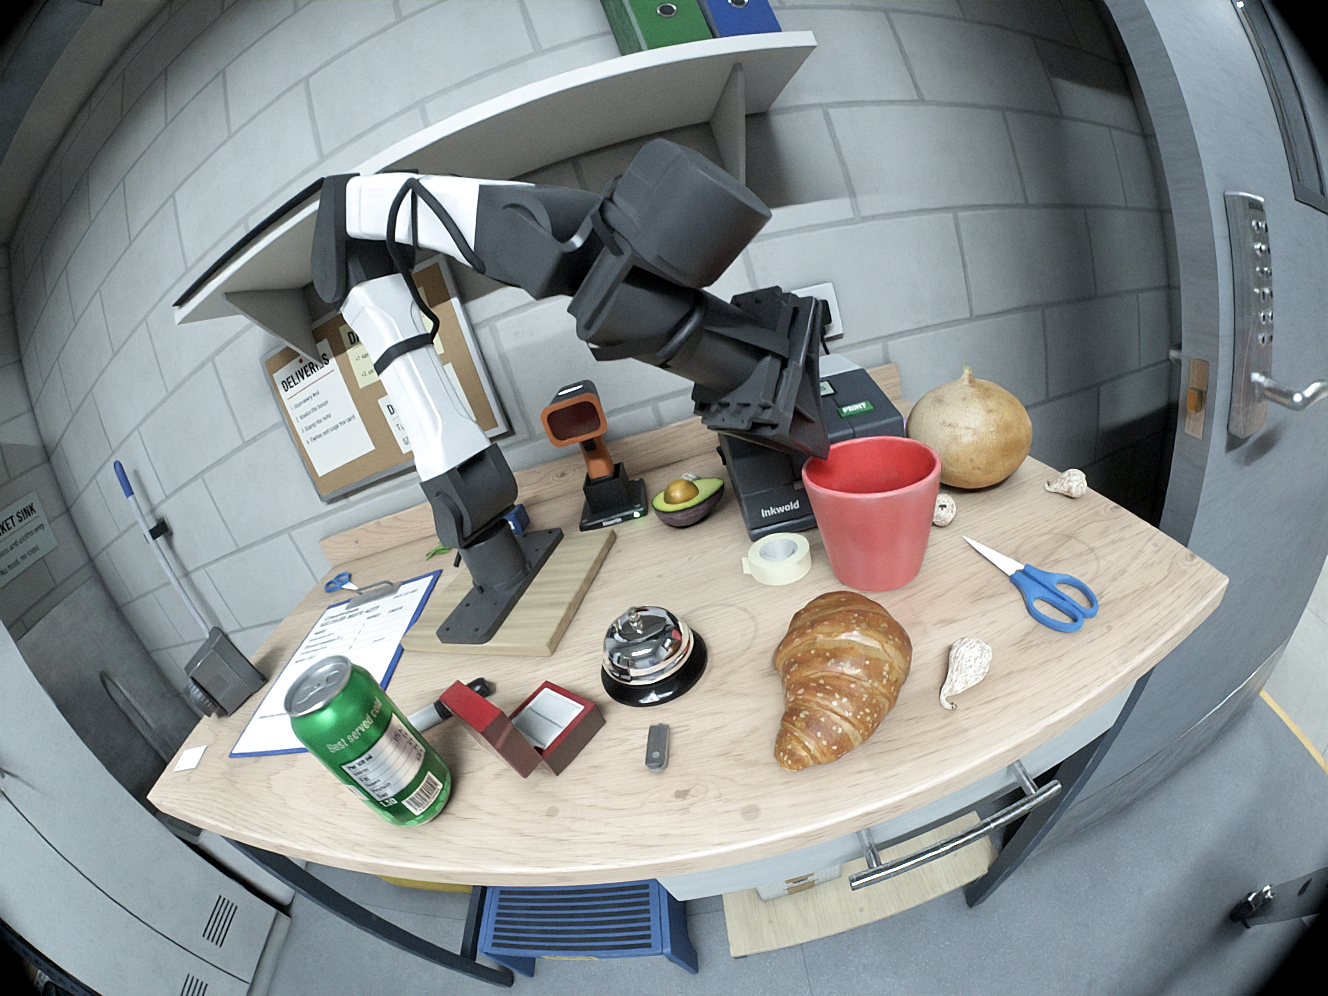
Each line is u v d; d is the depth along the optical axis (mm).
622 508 589
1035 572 267
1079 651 200
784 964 580
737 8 313
